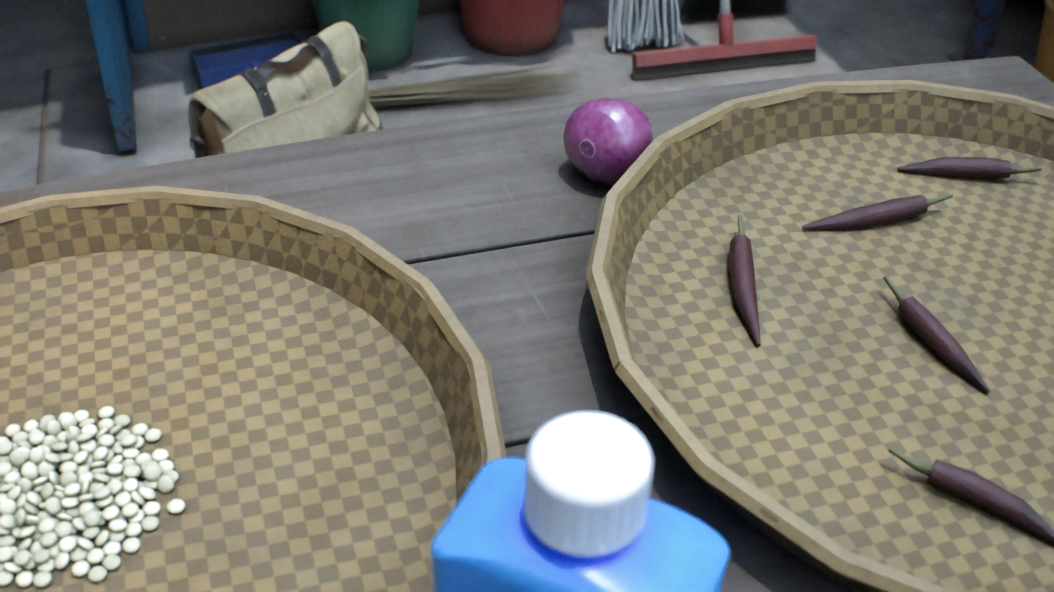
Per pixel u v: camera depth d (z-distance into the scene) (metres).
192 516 0.490
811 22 2.598
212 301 0.602
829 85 0.721
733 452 0.524
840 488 0.508
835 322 0.596
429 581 0.462
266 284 0.611
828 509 0.498
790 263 0.634
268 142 1.824
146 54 2.434
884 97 0.729
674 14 2.439
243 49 2.437
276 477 0.508
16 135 2.176
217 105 1.730
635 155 0.667
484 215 0.671
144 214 0.621
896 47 2.516
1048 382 0.563
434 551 0.312
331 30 1.960
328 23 2.298
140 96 2.289
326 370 0.562
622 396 0.557
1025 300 0.614
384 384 0.555
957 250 0.648
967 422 0.541
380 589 0.463
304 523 0.489
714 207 0.675
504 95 2.292
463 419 0.511
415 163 0.713
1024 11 2.717
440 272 0.629
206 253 0.626
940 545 0.483
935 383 0.561
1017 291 0.620
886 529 0.490
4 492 0.489
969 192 0.696
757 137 0.713
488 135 0.740
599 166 0.672
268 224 0.609
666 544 0.305
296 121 1.873
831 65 2.433
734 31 2.545
